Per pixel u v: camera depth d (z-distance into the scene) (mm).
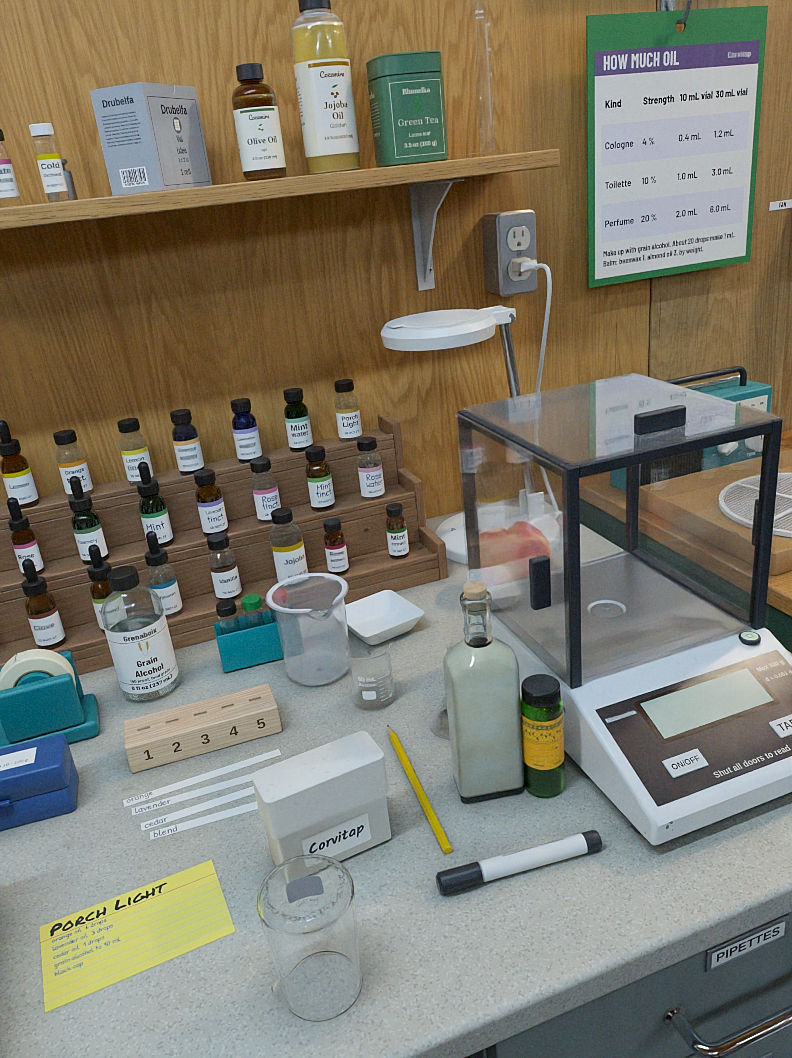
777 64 1180
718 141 1158
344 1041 500
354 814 619
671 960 551
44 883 641
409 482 1071
